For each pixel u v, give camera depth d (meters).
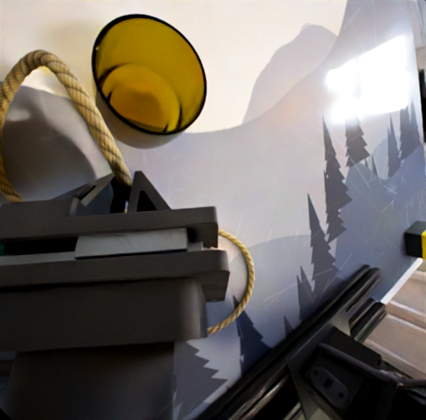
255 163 0.284
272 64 0.284
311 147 0.331
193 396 0.270
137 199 0.113
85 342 0.059
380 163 0.429
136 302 0.065
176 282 0.068
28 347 0.059
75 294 0.066
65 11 0.179
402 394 0.226
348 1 0.345
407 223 0.508
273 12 0.278
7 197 0.166
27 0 0.166
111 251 0.073
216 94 0.250
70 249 0.086
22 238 0.074
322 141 0.342
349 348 0.303
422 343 1.327
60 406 0.054
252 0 0.262
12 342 0.059
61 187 0.189
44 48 0.175
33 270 0.067
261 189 0.292
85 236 0.076
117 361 0.063
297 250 0.336
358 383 0.266
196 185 0.248
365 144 0.399
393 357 1.557
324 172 0.350
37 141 0.178
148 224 0.075
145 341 0.059
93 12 0.188
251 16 0.263
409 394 0.224
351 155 0.381
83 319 0.062
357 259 0.418
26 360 0.061
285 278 0.329
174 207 0.238
